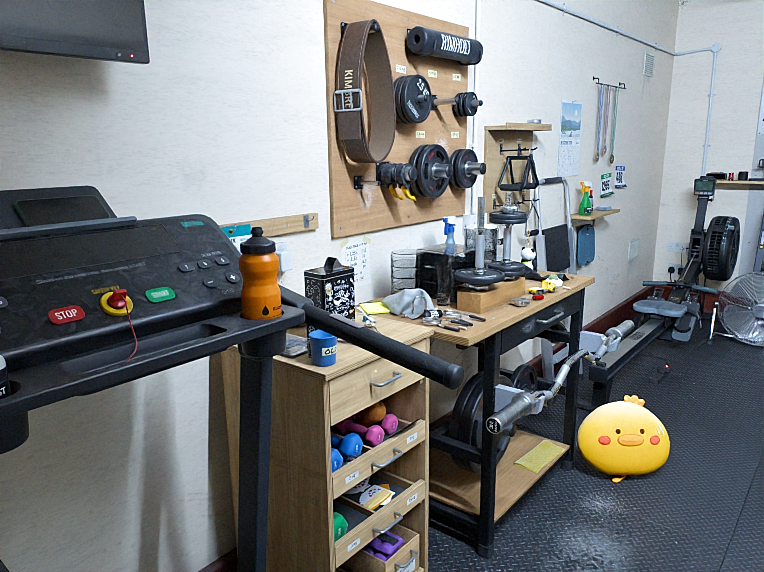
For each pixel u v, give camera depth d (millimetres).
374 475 1944
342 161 1955
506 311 1959
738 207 4729
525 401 1785
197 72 1522
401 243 2299
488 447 1969
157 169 1473
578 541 2145
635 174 4452
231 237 1636
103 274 1043
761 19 4409
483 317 1895
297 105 1796
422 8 2200
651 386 3497
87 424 1423
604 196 3952
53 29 1130
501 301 2033
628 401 2524
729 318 4173
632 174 4396
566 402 2549
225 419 1747
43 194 1106
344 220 2002
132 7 1241
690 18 4692
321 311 1191
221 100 1588
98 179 1364
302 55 1784
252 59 1647
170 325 1072
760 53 4452
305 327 1747
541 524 2244
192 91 1518
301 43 1775
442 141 2388
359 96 1820
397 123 2151
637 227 4676
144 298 1049
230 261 1227
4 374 781
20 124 1225
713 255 4366
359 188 2031
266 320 1098
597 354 2298
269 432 1408
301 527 1563
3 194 1060
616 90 3825
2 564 542
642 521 2254
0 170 1208
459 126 2470
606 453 2459
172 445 1617
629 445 2441
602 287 4219
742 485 2480
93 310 980
